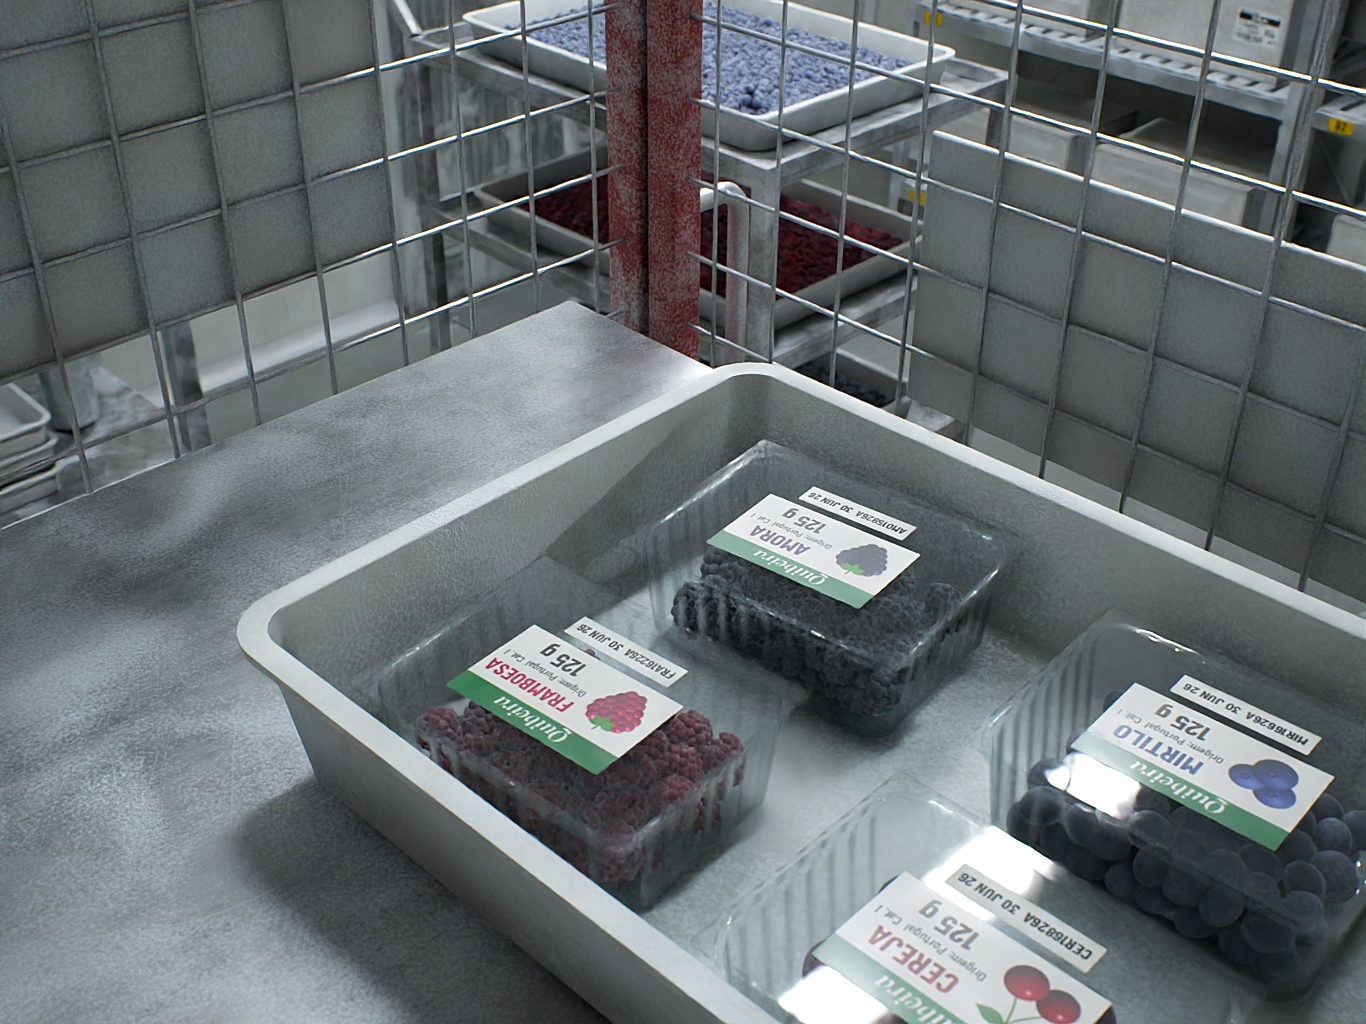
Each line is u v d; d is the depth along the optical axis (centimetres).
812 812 60.7
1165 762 55.0
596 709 57.3
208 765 63.3
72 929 56.2
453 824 53.3
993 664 68.1
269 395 353.4
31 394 302.7
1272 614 60.3
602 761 55.0
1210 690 58.2
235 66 78.6
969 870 50.8
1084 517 64.9
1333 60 352.0
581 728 56.5
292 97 81.6
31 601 72.4
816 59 219.0
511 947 55.5
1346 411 71.5
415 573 63.9
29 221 73.7
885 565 64.8
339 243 87.3
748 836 59.6
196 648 69.5
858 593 63.2
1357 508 73.9
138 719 65.6
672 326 102.6
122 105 75.3
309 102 82.4
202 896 57.5
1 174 72.2
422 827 55.6
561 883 48.0
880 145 200.6
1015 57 77.2
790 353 204.9
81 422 289.8
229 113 79.4
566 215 239.0
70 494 273.4
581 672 59.1
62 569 74.5
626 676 58.9
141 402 300.2
